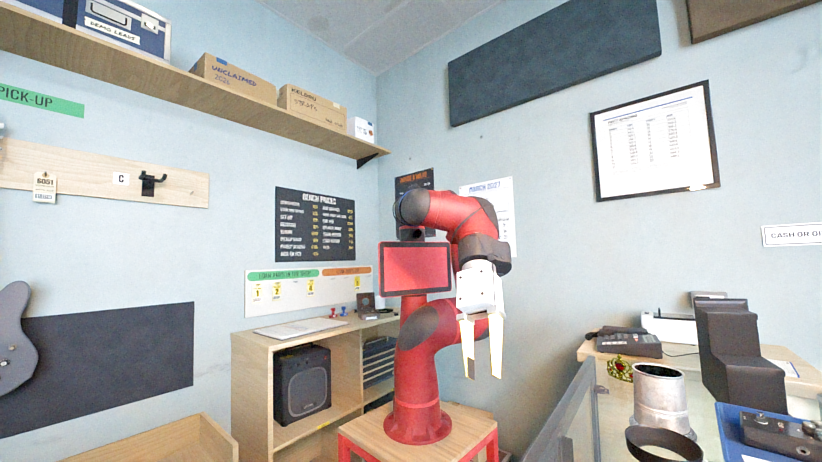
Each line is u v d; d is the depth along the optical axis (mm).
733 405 599
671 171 1291
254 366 1366
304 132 1802
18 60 1063
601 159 1463
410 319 830
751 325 671
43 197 1070
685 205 1267
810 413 757
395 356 862
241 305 1607
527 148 1710
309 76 2040
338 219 2131
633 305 1369
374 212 2436
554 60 1579
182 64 1467
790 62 1087
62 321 1098
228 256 1574
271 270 1733
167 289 1364
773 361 905
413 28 2036
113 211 1240
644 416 585
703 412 888
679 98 1282
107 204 1227
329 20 1946
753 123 1145
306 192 1946
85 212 1176
